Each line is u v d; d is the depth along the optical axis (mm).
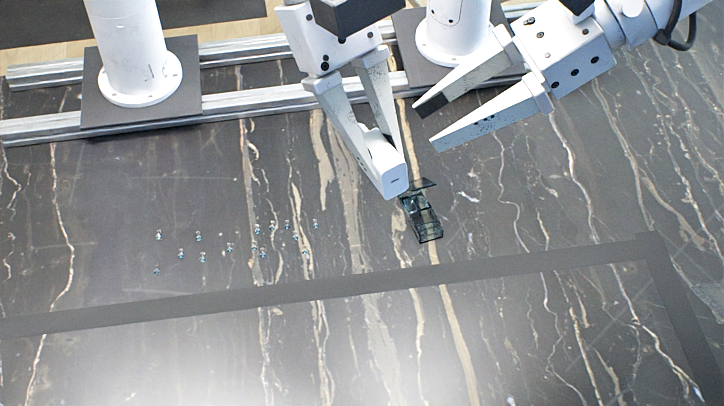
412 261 1241
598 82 1441
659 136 1366
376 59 872
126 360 1161
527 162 1343
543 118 1397
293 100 1404
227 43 1483
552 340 1158
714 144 1353
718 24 1516
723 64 1457
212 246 1268
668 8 834
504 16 1491
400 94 1426
